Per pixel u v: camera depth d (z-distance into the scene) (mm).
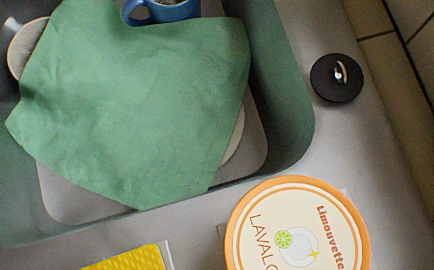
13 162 554
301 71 453
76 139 597
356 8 474
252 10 553
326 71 434
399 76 452
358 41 465
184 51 615
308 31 463
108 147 579
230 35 593
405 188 409
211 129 594
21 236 486
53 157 593
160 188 562
